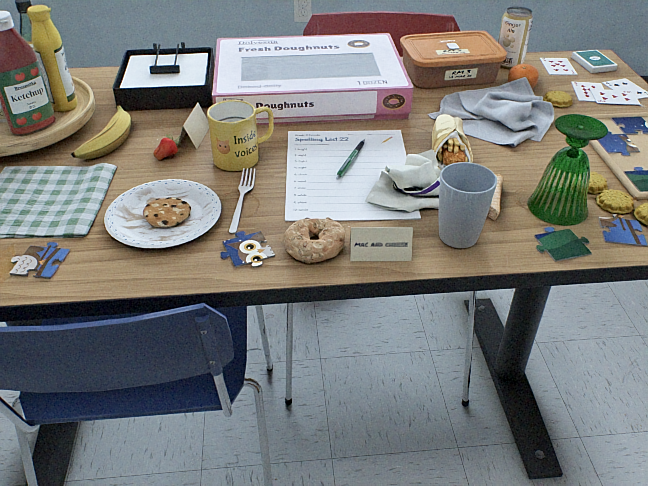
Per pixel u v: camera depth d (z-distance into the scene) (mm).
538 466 1481
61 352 798
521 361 1596
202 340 832
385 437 1553
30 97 1103
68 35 2527
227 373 1140
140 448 1525
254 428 1570
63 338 767
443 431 1568
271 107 1211
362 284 894
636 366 1729
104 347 801
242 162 1098
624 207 1019
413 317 1863
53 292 876
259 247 948
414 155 1068
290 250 924
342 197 1050
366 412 1608
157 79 1293
